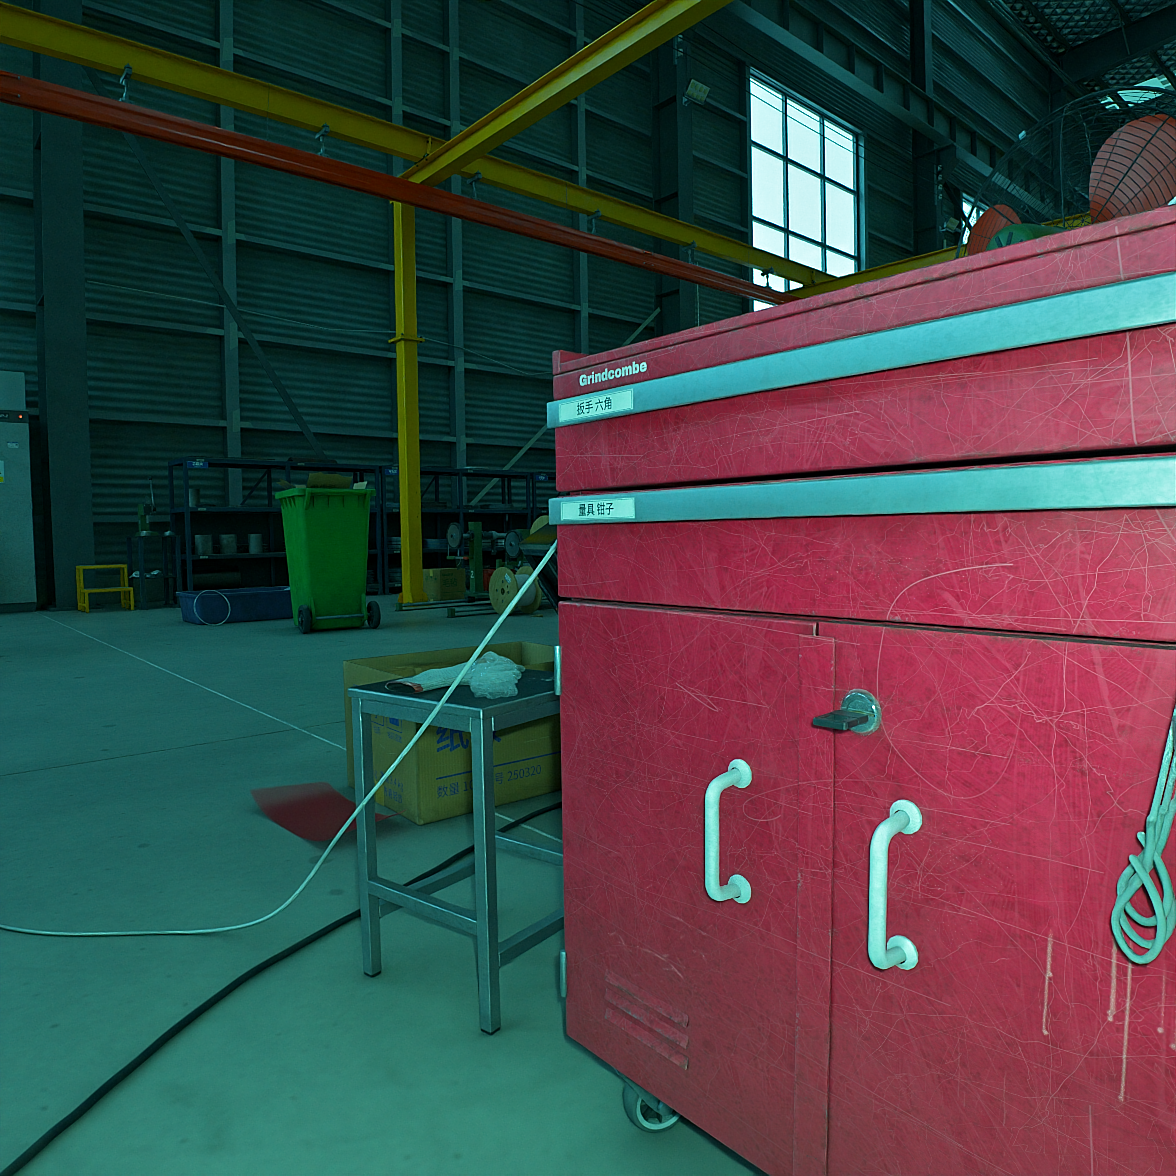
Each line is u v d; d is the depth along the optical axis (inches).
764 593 25.04
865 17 727.30
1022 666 19.28
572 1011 33.54
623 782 30.41
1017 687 19.39
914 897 21.68
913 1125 21.92
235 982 45.78
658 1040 29.62
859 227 723.30
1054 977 18.96
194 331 363.95
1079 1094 18.58
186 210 365.43
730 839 26.56
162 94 356.09
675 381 25.79
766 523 24.85
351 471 387.20
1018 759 19.44
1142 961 16.45
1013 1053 19.76
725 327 25.65
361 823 46.60
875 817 22.48
